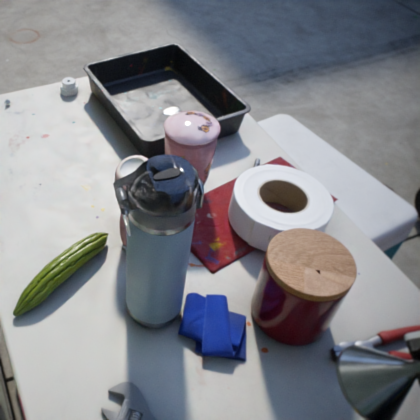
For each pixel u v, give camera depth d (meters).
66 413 0.625
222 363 0.670
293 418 0.619
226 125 0.973
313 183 0.828
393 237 1.345
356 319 0.715
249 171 0.846
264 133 1.012
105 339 0.695
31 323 0.713
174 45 1.146
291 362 0.670
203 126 0.791
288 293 0.614
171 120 0.813
